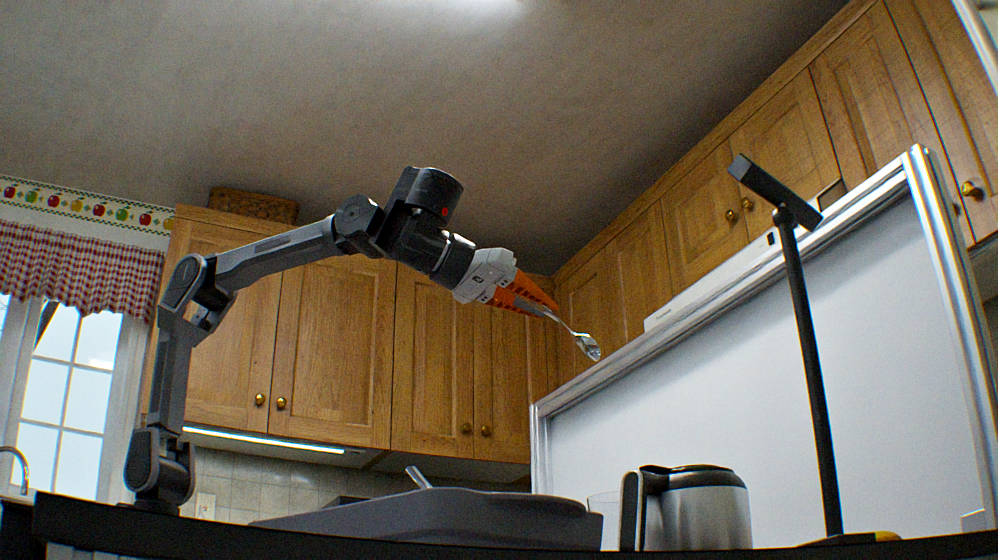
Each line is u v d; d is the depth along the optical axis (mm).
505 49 2351
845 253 1217
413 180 984
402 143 2763
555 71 2440
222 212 2805
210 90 2473
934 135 1606
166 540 437
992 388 887
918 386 1025
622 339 2730
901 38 1732
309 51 2337
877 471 1061
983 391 877
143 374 2759
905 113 1700
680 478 863
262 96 2514
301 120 2634
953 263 964
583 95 2542
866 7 1856
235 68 2387
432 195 959
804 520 1174
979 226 1455
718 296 1464
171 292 1066
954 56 1566
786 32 2250
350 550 484
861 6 1868
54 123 2567
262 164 2852
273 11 2178
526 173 2934
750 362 1388
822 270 1261
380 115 2623
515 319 3151
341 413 2689
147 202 3054
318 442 2627
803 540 1164
